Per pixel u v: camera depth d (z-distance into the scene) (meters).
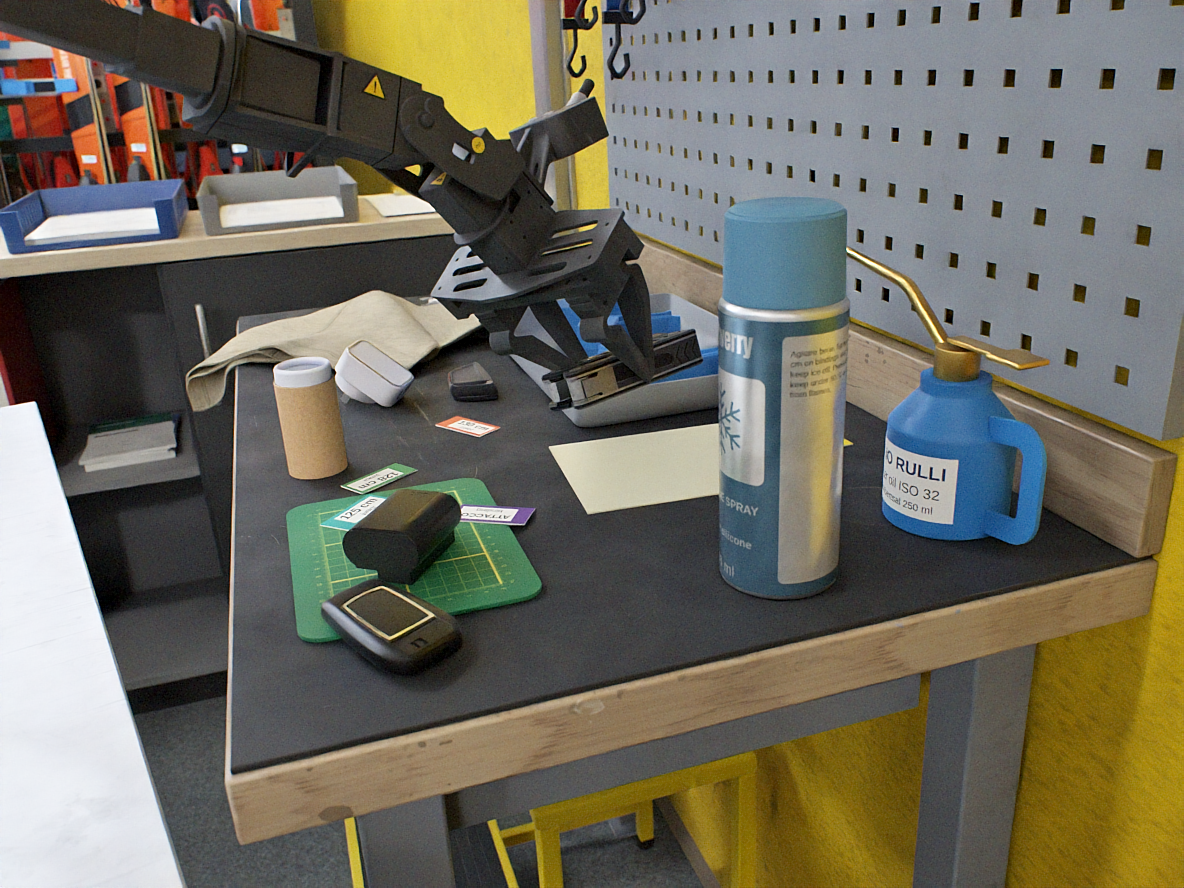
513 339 0.639
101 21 0.421
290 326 1.086
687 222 1.123
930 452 0.572
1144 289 0.526
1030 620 0.546
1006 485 0.583
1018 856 0.732
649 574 0.568
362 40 3.774
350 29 4.108
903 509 0.596
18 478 0.877
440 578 0.569
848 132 0.764
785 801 1.122
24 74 2.907
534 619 0.529
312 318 1.099
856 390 0.807
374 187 4.205
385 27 3.140
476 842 1.268
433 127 0.522
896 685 0.665
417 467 0.736
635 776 0.620
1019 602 0.539
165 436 1.853
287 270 1.670
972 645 0.539
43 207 1.844
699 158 1.033
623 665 0.485
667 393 0.801
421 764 0.453
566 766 0.601
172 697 1.926
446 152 0.529
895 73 0.699
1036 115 0.578
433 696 0.469
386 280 1.727
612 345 0.605
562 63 1.440
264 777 0.431
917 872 0.725
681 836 1.520
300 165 0.526
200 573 2.202
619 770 0.615
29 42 2.843
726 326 0.497
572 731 0.474
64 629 0.631
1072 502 0.597
